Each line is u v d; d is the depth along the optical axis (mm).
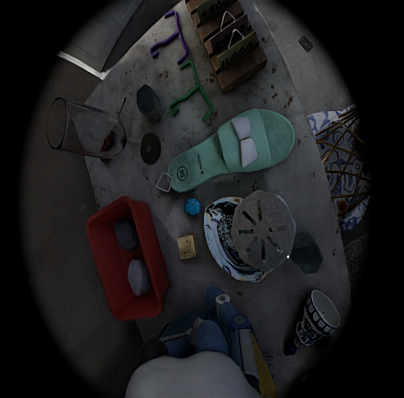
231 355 115
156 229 389
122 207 360
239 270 305
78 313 350
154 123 365
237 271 303
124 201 320
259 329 329
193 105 332
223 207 312
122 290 404
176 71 337
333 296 275
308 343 256
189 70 328
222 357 76
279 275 307
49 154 392
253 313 331
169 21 331
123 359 412
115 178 417
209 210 310
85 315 364
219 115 317
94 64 1244
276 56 272
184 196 358
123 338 437
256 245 266
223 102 312
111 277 387
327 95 823
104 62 1302
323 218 273
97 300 407
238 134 244
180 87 338
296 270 296
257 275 288
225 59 254
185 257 349
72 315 336
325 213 271
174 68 338
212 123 323
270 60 276
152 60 353
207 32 274
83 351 327
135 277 360
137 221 314
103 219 391
